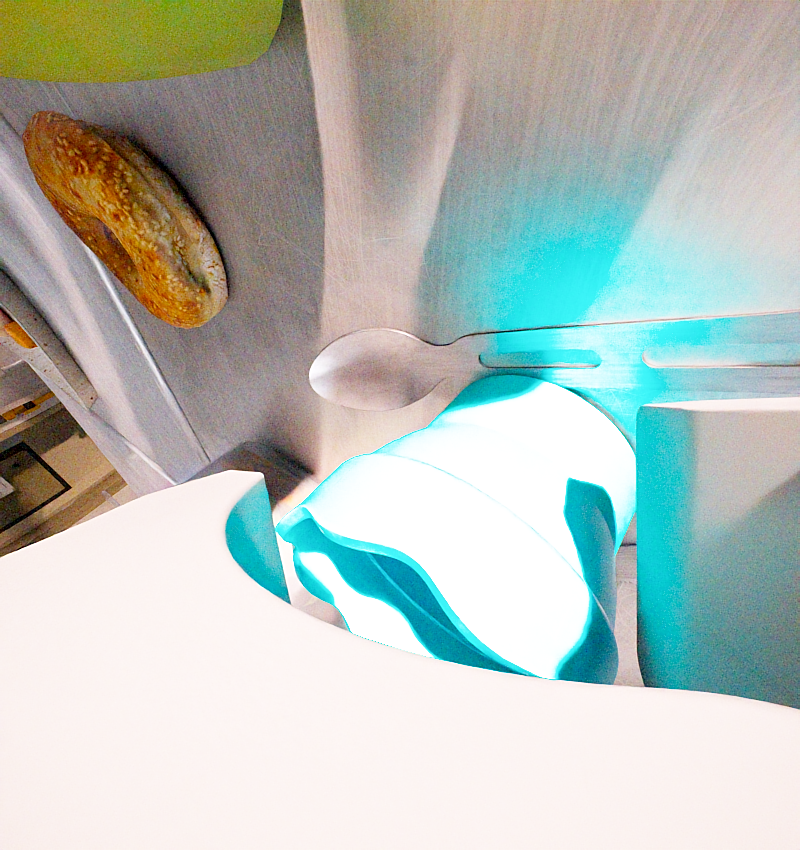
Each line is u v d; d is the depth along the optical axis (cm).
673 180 9.3
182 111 17.2
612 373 12.7
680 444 6.7
